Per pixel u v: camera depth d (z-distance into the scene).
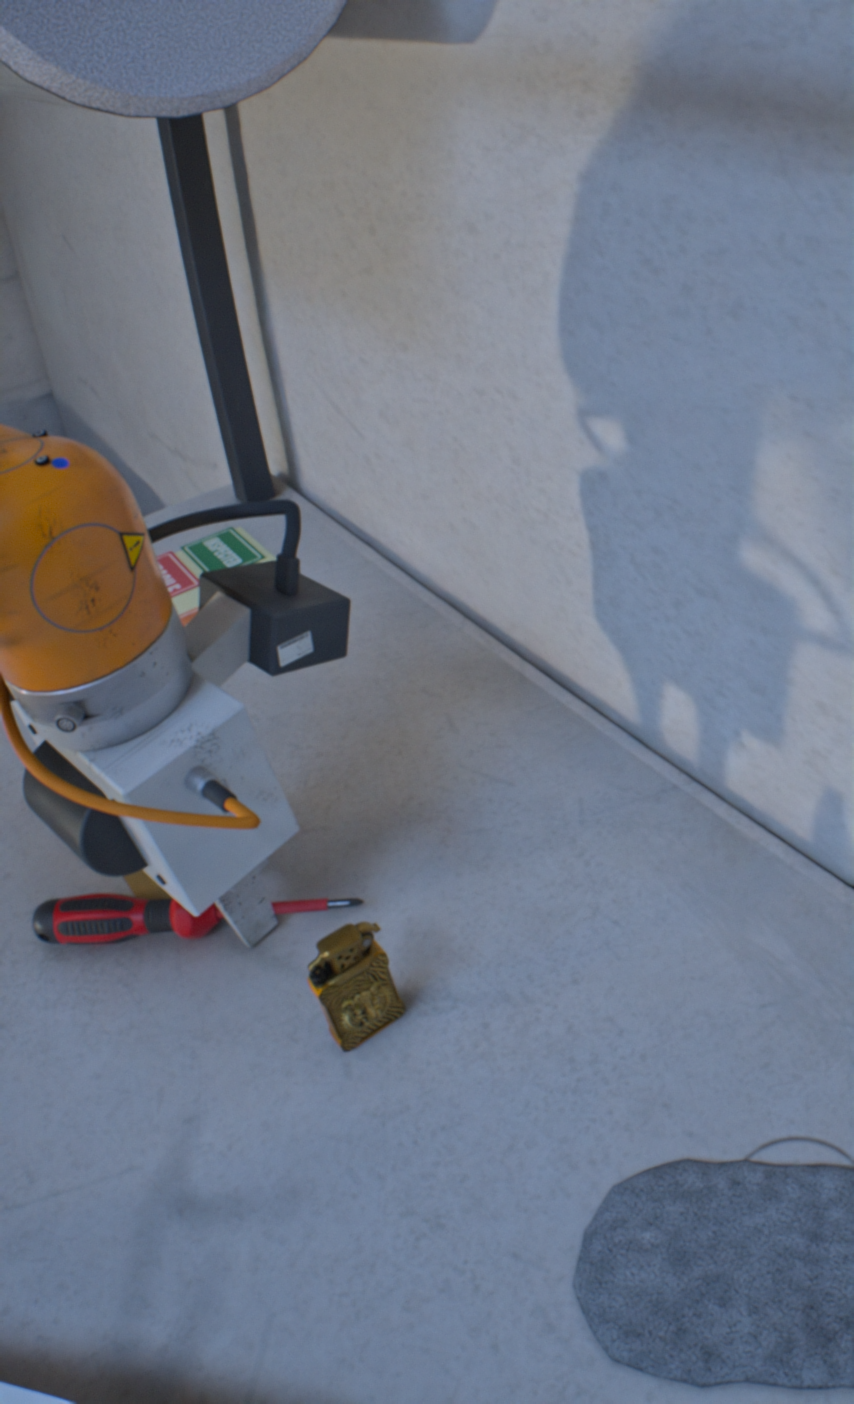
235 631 0.440
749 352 0.459
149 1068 0.429
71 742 0.376
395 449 0.746
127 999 0.459
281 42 0.430
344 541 0.833
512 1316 0.359
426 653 0.712
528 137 0.500
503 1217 0.393
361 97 0.590
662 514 0.553
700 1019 0.483
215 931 0.500
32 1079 0.414
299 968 0.487
